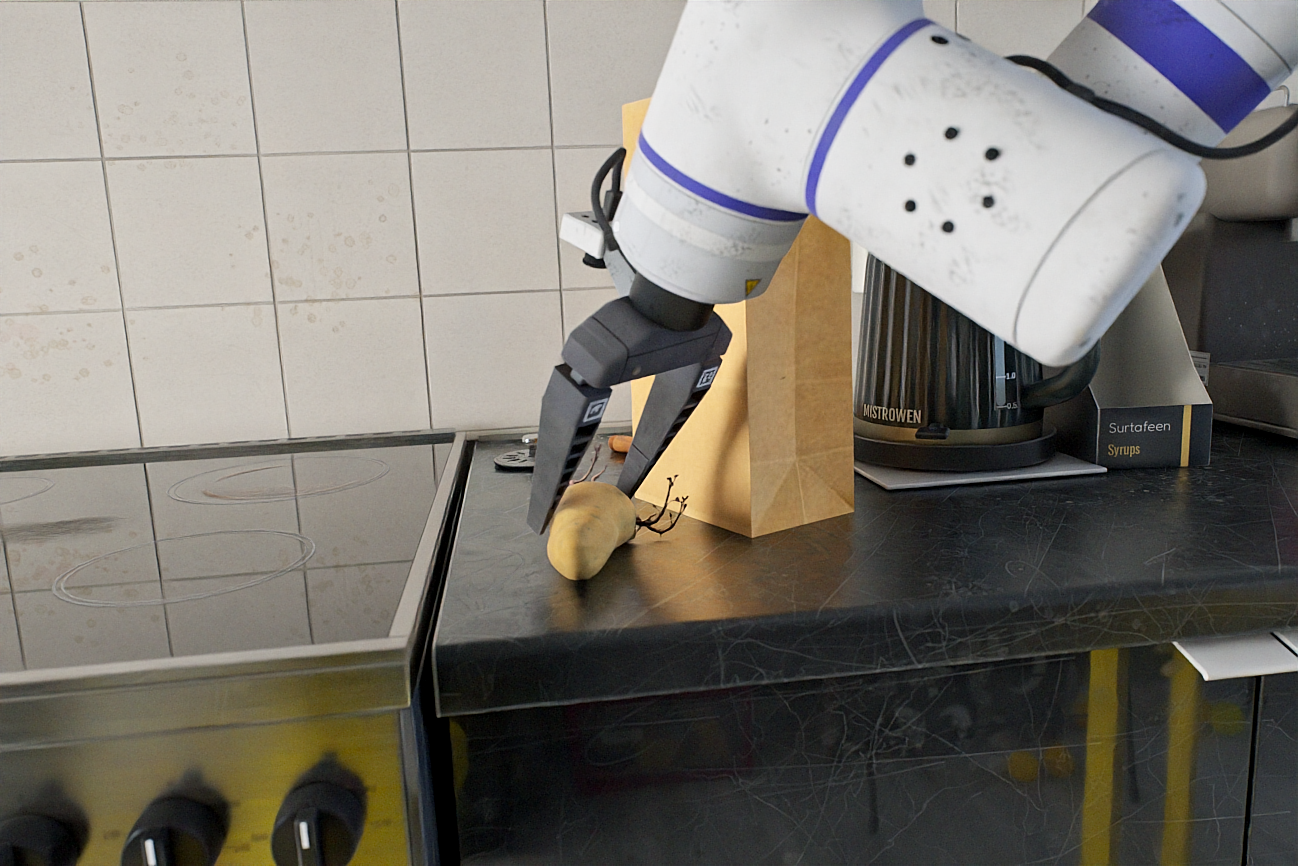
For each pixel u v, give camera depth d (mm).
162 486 853
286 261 1033
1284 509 693
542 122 1045
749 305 651
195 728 461
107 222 1001
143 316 1022
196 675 456
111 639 496
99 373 1025
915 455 824
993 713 580
